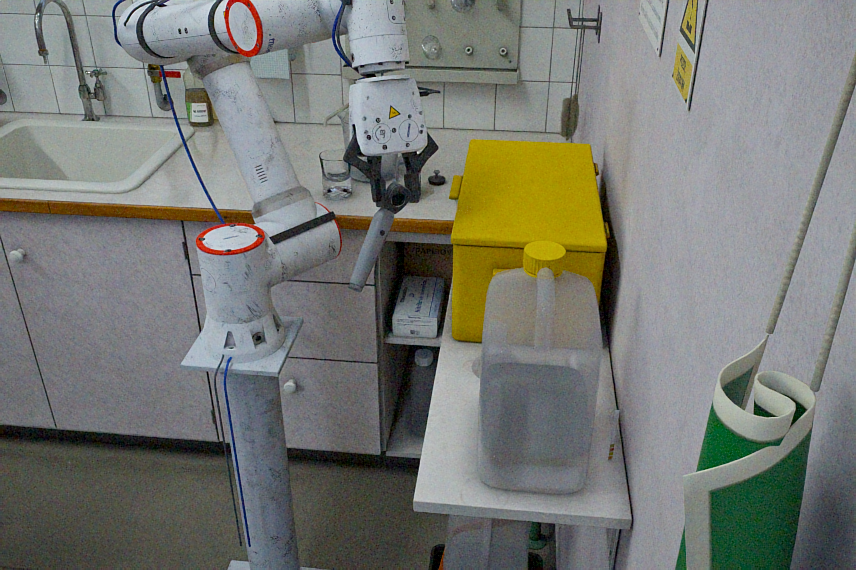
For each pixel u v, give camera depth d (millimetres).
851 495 375
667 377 807
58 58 2498
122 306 2171
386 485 2366
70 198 2027
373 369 2178
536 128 2433
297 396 2256
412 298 2218
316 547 2168
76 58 2431
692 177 747
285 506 1685
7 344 2284
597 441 1069
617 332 1183
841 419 391
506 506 969
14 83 2557
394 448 2355
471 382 1179
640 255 1017
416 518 2256
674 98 855
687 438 707
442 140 2379
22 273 2155
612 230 1310
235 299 1399
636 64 1149
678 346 765
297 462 2450
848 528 376
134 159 2491
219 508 2289
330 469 2423
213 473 2409
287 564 1758
